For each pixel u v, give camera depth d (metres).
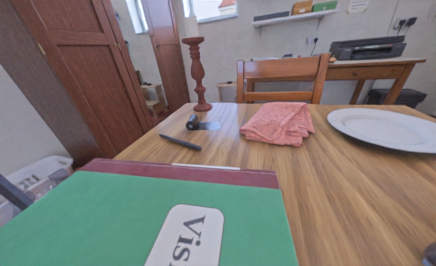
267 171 0.208
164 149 0.329
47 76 0.886
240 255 0.127
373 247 0.145
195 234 0.145
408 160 0.237
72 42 0.906
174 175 0.218
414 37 1.355
